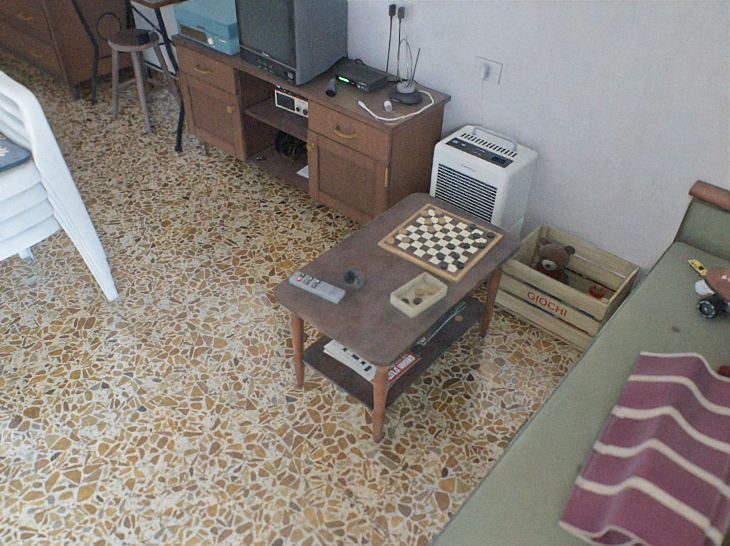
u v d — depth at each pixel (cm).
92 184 306.5
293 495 184.9
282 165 296.2
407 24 253.1
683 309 183.8
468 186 237.3
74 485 185.5
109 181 308.9
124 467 190.4
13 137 209.8
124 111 365.0
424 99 246.0
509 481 139.8
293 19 232.7
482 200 236.1
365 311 181.0
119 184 307.1
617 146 220.3
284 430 202.0
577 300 221.0
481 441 200.8
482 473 192.1
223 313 241.5
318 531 176.8
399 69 266.9
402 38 258.0
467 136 242.8
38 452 193.5
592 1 202.2
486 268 197.1
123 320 237.2
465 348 231.1
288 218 289.5
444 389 216.3
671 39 192.4
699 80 192.9
